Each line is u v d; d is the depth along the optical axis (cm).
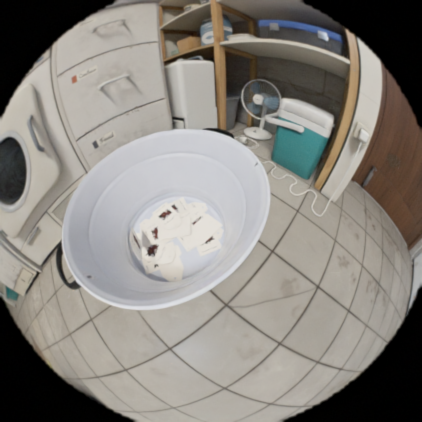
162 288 20.2
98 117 28.6
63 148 26.2
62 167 29.2
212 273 16.2
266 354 18.8
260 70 58.0
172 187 48.3
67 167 31.0
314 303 25.4
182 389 11.6
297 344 18.5
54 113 15.8
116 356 16.2
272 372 13.9
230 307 29.0
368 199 46.6
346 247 33.7
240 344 22.1
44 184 22.8
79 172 36.3
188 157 41.4
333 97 37.6
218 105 64.7
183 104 47.7
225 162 35.1
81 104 20.9
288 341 20.0
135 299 12.6
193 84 42.9
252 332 23.9
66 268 32.4
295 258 35.3
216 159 37.2
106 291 12.9
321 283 28.6
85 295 27.7
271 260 36.0
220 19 19.3
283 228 42.0
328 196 48.2
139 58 22.8
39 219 25.9
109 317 24.9
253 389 10.4
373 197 45.4
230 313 28.0
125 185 39.3
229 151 32.7
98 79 19.3
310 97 49.7
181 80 38.9
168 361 18.6
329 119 30.9
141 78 29.6
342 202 47.0
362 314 14.6
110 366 12.3
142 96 35.0
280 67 47.4
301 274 31.9
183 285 19.3
